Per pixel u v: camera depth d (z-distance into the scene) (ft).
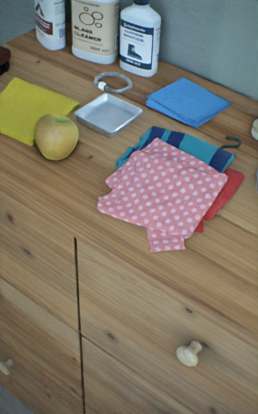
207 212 2.829
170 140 3.183
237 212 2.910
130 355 3.223
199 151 3.081
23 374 4.505
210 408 2.999
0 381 4.992
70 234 2.893
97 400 3.864
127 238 2.769
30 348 4.103
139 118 3.404
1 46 3.744
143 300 2.837
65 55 3.918
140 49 3.631
